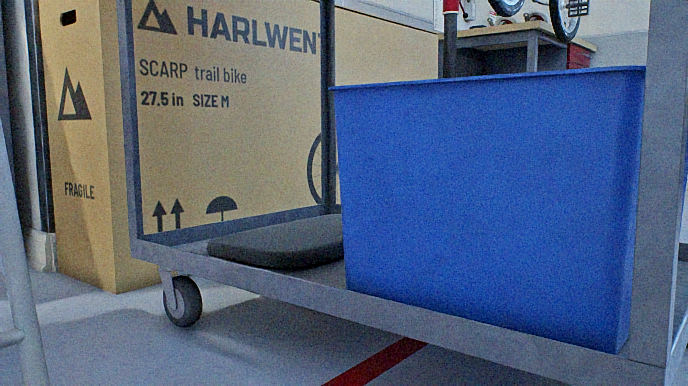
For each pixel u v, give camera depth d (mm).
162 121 1281
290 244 934
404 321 624
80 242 1312
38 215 1450
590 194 521
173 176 1316
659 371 458
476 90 581
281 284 755
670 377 488
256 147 1524
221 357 883
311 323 1034
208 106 1383
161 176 1290
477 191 597
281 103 1589
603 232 518
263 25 1511
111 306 1140
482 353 564
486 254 601
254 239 997
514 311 589
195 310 987
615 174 505
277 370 834
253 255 914
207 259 862
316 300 713
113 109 1183
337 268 911
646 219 453
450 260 632
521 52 3141
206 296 1204
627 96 491
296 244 932
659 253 449
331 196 1467
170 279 1002
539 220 557
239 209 1491
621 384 478
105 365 855
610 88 497
